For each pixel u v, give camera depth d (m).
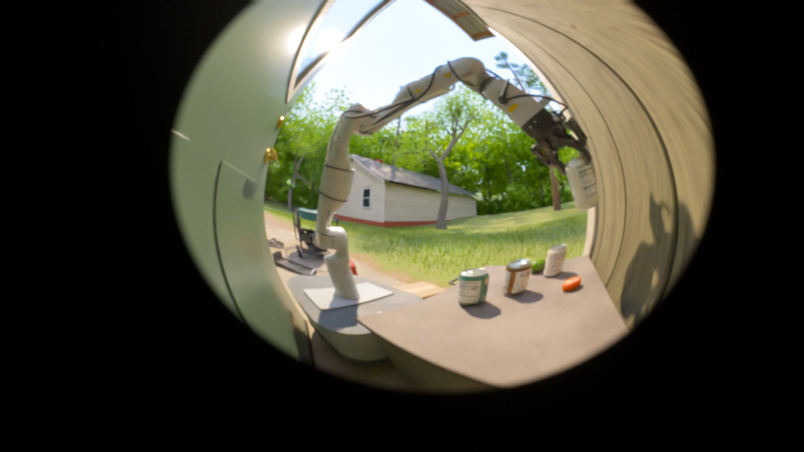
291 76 0.234
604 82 0.142
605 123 0.242
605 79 0.130
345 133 0.365
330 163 0.362
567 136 0.255
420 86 0.323
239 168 0.114
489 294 0.275
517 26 0.376
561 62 0.312
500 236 4.109
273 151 0.290
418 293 0.558
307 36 0.117
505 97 0.271
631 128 0.116
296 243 1.429
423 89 0.326
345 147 0.371
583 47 0.118
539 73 0.718
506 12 0.288
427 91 0.321
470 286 0.240
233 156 0.083
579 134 0.209
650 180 0.069
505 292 0.251
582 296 0.089
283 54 0.098
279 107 0.294
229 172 0.069
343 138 0.365
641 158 0.099
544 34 0.235
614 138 0.211
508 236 3.949
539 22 0.178
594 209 0.401
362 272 1.212
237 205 0.089
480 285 0.239
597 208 0.392
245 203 0.133
